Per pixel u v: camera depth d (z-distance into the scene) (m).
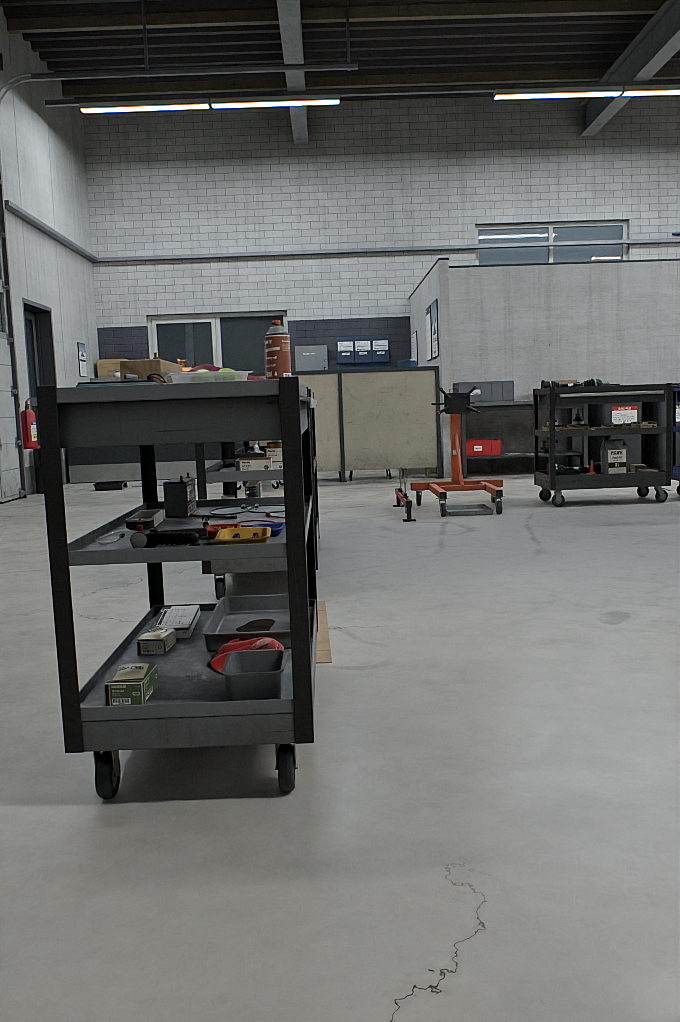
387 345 12.123
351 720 2.199
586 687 2.380
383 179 11.865
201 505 2.567
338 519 6.134
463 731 2.096
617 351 9.630
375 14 8.927
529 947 1.255
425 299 10.236
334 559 4.532
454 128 11.802
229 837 1.617
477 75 10.828
